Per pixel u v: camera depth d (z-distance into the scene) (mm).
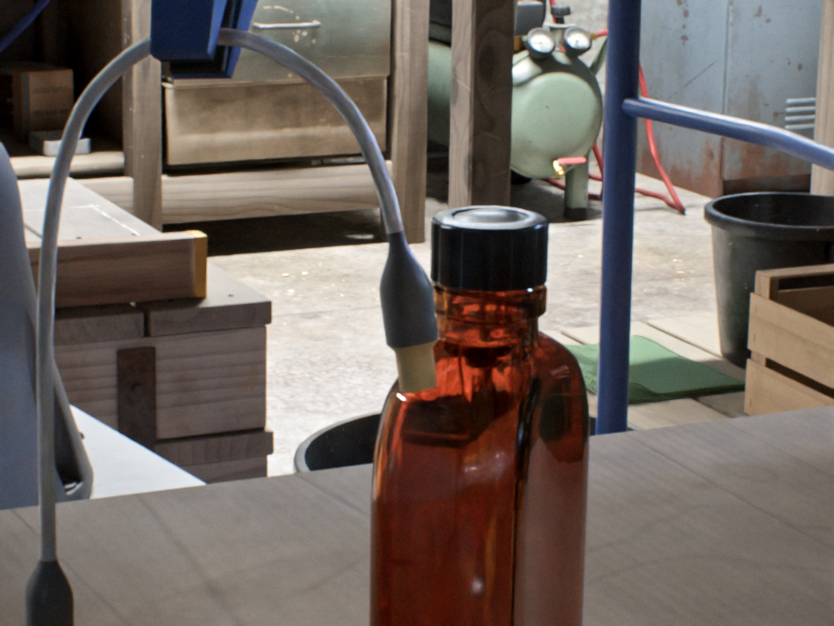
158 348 1880
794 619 911
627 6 1738
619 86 1753
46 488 613
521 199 4644
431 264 613
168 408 1896
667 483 1075
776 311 2557
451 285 606
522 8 4314
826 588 946
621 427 1821
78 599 919
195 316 1885
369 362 3419
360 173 4150
